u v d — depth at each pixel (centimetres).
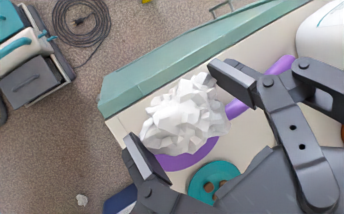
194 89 13.2
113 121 27.8
